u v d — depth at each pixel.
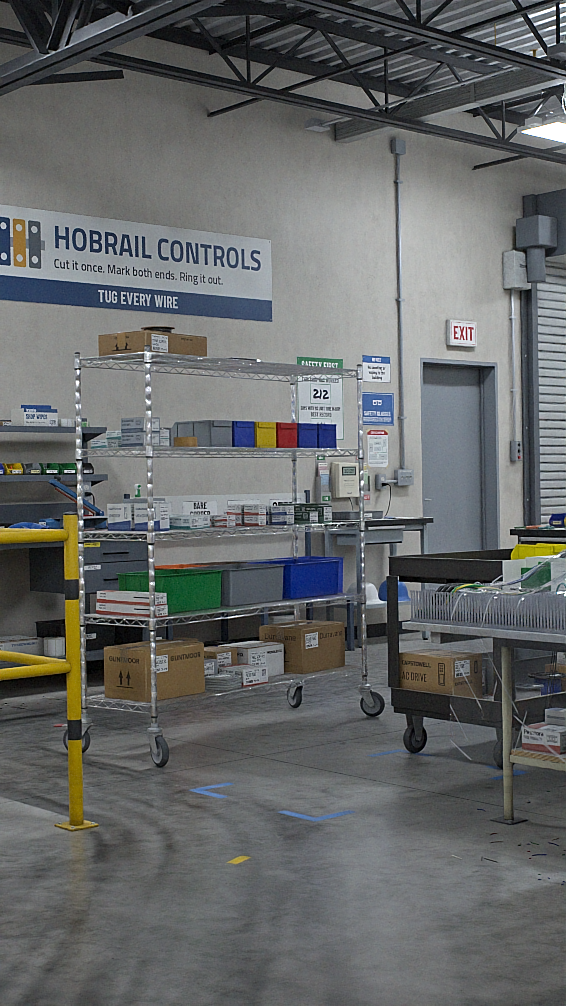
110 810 5.116
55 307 8.884
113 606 6.140
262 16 9.180
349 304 10.561
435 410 11.409
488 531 11.739
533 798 5.187
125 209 9.235
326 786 5.457
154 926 3.756
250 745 6.346
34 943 3.633
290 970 3.397
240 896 4.016
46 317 8.841
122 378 9.216
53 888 4.130
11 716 7.277
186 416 9.558
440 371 11.449
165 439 6.228
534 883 4.093
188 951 3.549
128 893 4.065
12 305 8.682
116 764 5.965
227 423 6.464
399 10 9.111
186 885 4.136
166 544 9.446
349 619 9.849
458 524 11.587
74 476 8.618
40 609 8.808
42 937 3.680
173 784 5.543
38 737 6.647
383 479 10.725
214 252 9.714
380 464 10.771
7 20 8.664
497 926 3.704
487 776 5.588
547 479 12.011
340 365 10.495
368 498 10.610
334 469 10.401
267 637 6.942
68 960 3.497
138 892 4.074
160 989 3.284
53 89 8.878
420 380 11.065
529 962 3.423
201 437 6.427
